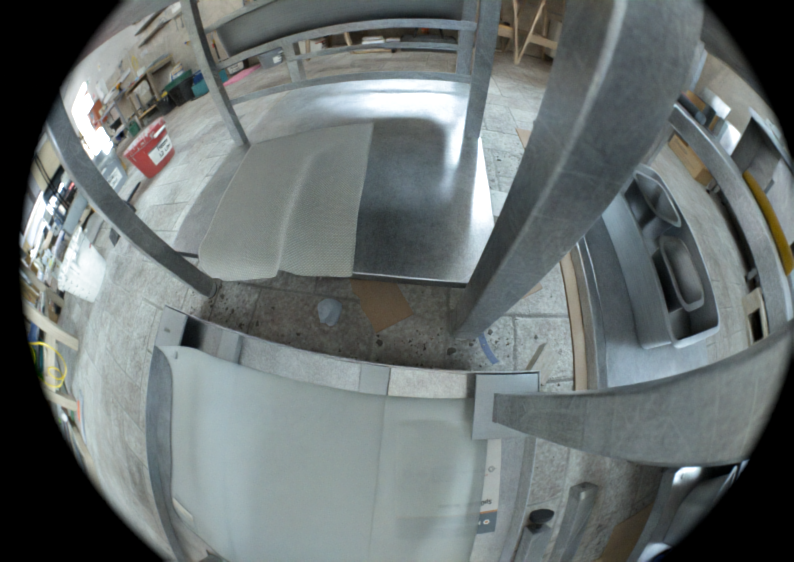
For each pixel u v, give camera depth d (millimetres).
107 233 544
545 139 88
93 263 355
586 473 239
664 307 255
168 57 1081
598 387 293
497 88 925
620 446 62
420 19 243
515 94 902
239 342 324
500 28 1054
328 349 377
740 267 433
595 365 316
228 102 353
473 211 327
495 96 865
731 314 329
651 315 293
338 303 403
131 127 1348
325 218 322
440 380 316
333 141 417
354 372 321
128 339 330
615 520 142
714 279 415
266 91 352
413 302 420
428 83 577
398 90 548
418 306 416
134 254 473
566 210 99
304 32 254
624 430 65
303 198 329
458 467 246
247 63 1541
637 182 405
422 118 460
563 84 65
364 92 549
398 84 574
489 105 808
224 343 315
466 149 401
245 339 336
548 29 1248
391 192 346
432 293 428
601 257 418
